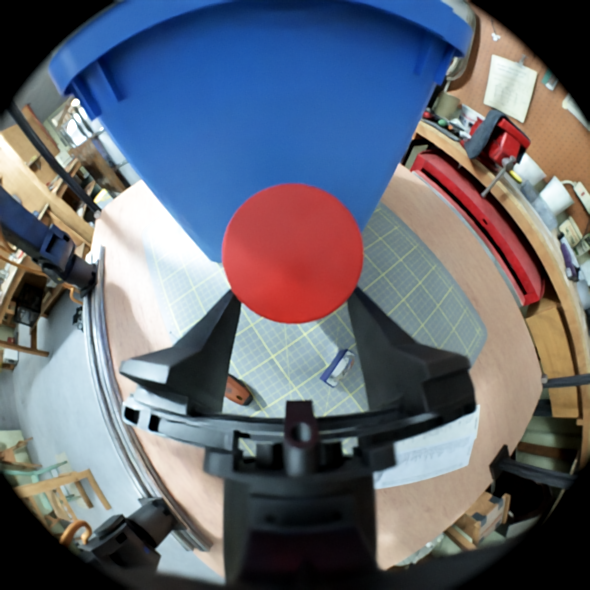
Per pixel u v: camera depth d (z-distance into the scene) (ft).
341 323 0.786
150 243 0.976
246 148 0.378
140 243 0.996
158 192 0.426
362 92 0.248
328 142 0.391
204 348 0.245
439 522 0.314
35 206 1.415
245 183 0.489
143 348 0.755
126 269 0.927
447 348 0.720
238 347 0.757
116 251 0.989
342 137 0.376
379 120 0.319
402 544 0.290
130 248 0.987
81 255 3.078
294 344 0.759
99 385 0.616
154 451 0.560
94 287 0.822
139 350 0.750
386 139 0.375
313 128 0.348
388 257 0.901
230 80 0.202
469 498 0.339
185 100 0.214
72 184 0.750
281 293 0.312
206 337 0.254
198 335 0.257
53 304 3.452
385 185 0.568
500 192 0.963
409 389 0.189
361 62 0.175
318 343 0.759
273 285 0.309
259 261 0.302
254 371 0.721
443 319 0.773
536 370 0.573
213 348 0.273
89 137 1.064
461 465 0.468
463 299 0.807
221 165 0.409
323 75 0.214
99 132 1.045
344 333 0.771
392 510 0.430
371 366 0.299
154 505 0.350
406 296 0.823
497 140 0.644
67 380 2.593
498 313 0.772
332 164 0.465
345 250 0.306
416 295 0.824
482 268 0.892
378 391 0.273
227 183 0.473
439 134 1.188
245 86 0.223
